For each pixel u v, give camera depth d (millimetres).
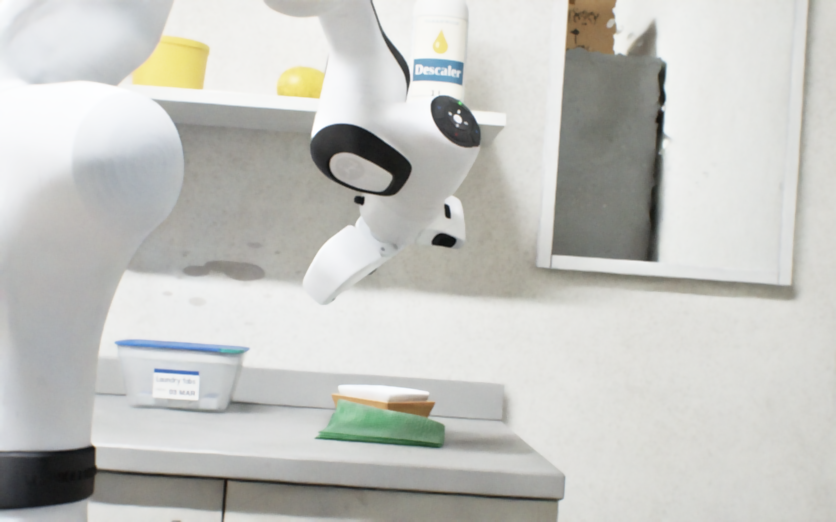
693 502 1994
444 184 1331
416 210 1367
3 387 797
